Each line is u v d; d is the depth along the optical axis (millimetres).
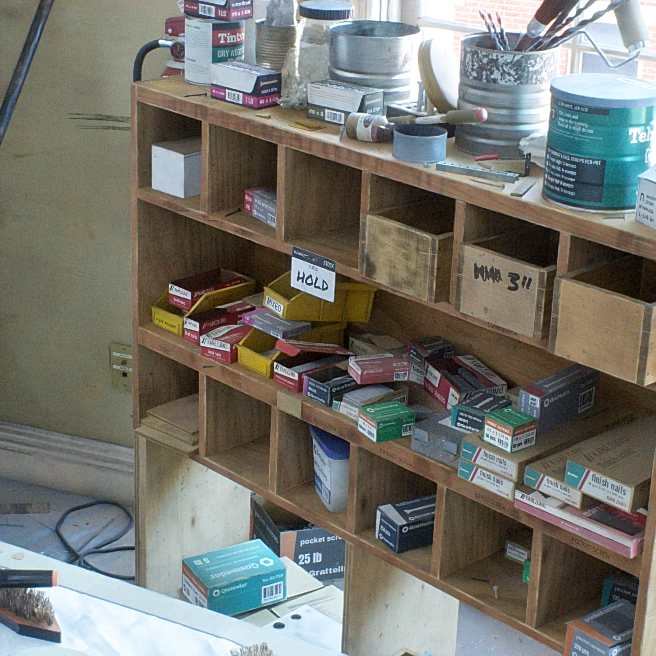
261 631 1725
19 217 3705
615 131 2272
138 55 3376
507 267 2400
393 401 2750
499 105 2544
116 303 3684
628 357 2247
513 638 3342
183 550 3409
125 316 3686
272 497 2959
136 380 3187
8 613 1710
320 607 3205
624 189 2307
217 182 2908
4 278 3775
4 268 3766
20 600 1708
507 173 2459
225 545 3496
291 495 2951
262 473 3030
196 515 3406
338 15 2864
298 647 1699
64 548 3623
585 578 2622
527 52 2513
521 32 2528
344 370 2914
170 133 3062
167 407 3211
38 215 3684
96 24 3471
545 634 2541
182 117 3071
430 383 2870
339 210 2856
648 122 2286
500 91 2537
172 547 3355
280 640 1710
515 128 2556
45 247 3705
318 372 2867
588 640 2440
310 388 2837
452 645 3133
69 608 1752
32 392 3853
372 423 2685
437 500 2646
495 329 2467
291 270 3003
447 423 2661
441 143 2537
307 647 1699
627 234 2248
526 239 2556
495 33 2646
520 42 2512
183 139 3058
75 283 3707
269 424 3185
